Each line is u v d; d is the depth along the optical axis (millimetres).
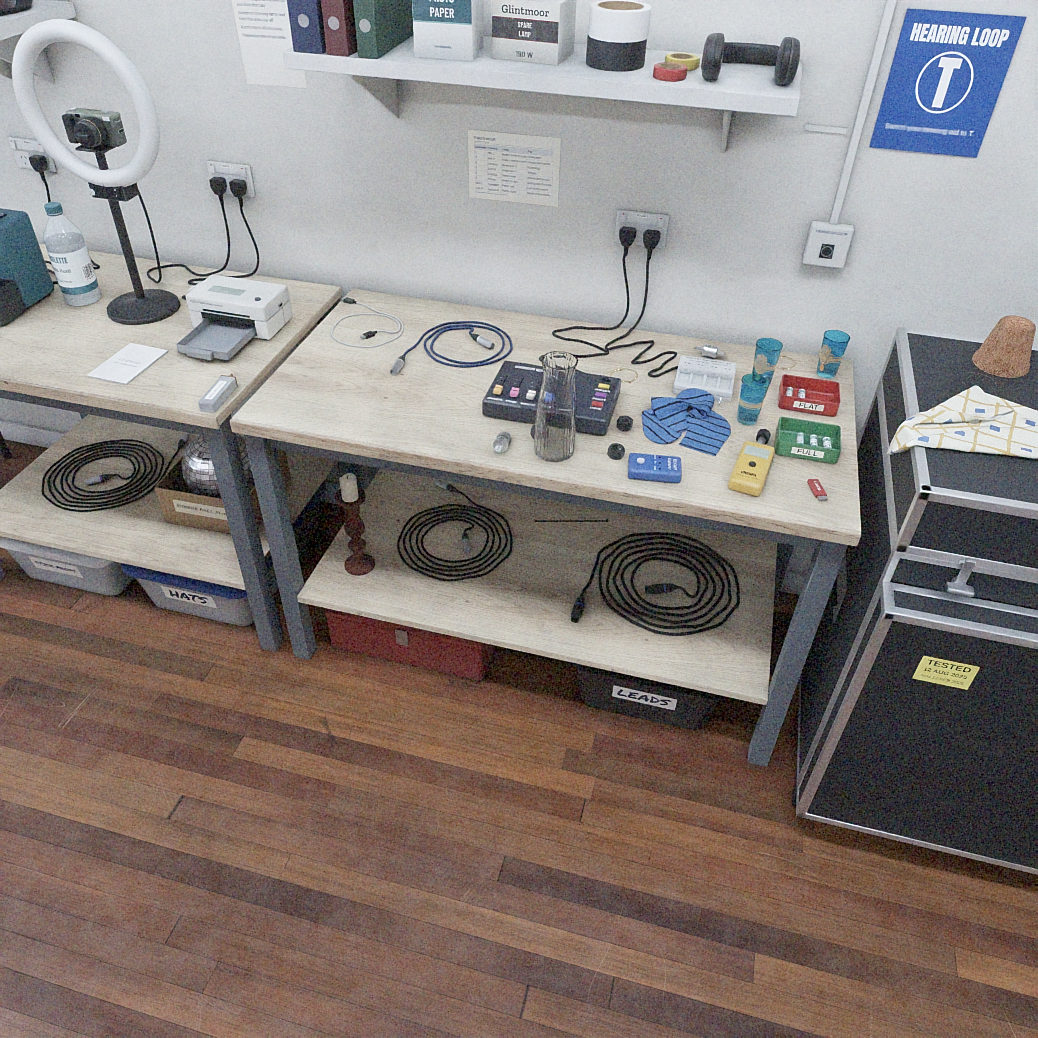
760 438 1705
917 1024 1619
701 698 1979
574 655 1974
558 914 1764
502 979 1666
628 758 2048
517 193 1958
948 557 1407
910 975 1685
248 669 2231
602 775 2012
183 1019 1603
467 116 1881
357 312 2116
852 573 1735
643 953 1708
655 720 2121
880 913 1777
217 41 1923
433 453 1681
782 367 1953
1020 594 1417
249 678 2209
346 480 1994
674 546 2262
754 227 1868
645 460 1636
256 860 1840
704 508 1576
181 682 2195
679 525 2326
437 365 1933
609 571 2175
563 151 1874
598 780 2001
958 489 1349
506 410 1751
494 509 2363
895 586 1462
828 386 1853
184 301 2144
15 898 1769
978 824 1693
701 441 1724
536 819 1924
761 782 2005
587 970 1682
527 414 1744
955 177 1705
